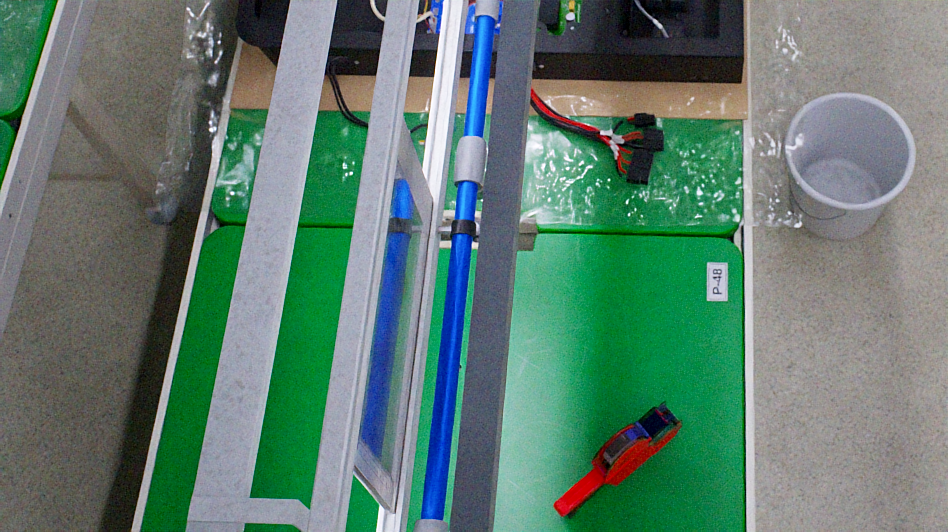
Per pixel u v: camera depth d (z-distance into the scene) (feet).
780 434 9.614
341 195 7.723
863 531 9.267
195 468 6.941
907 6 11.456
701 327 7.294
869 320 10.039
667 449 6.961
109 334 10.057
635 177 7.695
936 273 10.222
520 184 3.834
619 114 7.959
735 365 7.184
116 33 11.416
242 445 3.652
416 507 6.828
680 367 7.182
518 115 3.888
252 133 7.936
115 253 10.389
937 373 9.827
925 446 9.558
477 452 3.396
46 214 10.565
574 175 7.770
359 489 6.877
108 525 9.350
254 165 7.828
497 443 3.446
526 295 7.400
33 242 10.444
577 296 7.393
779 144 10.800
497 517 6.798
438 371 4.849
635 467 6.870
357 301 3.979
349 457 3.824
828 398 9.743
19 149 7.923
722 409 7.064
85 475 9.527
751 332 7.297
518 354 7.230
